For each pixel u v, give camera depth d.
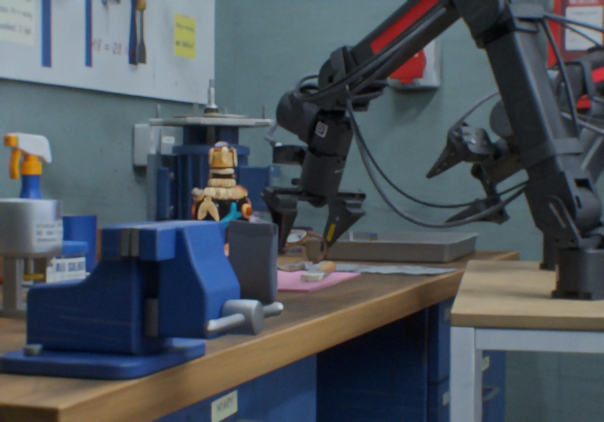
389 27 1.674
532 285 1.691
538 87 1.542
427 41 1.679
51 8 2.247
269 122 2.261
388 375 2.223
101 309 1.099
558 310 1.388
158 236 1.047
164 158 2.294
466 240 2.560
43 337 1.118
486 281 1.746
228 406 1.305
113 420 1.014
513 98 1.552
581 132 2.020
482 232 2.901
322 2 3.007
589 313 1.361
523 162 1.542
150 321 1.104
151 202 2.227
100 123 2.449
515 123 1.550
